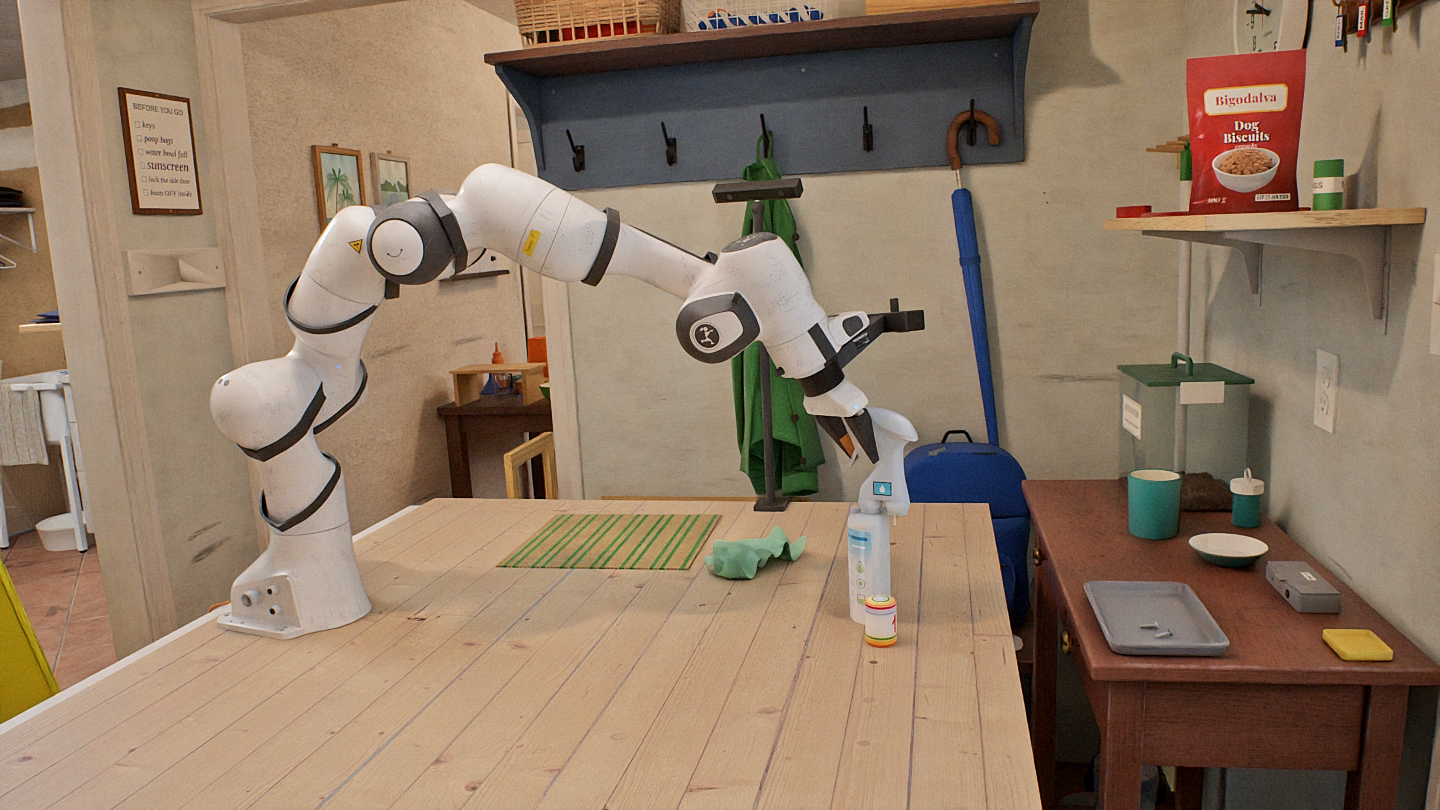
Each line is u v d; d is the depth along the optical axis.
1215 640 1.109
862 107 2.223
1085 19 2.113
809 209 2.308
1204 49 1.926
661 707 1.084
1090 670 1.095
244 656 1.273
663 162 2.338
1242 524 1.521
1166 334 2.195
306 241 3.022
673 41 2.046
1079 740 2.403
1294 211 1.192
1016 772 0.913
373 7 3.403
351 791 0.936
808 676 1.142
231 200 2.626
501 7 4.250
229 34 2.614
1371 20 1.159
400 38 3.586
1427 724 1.081
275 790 0.941
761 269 1.156
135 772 0.981
